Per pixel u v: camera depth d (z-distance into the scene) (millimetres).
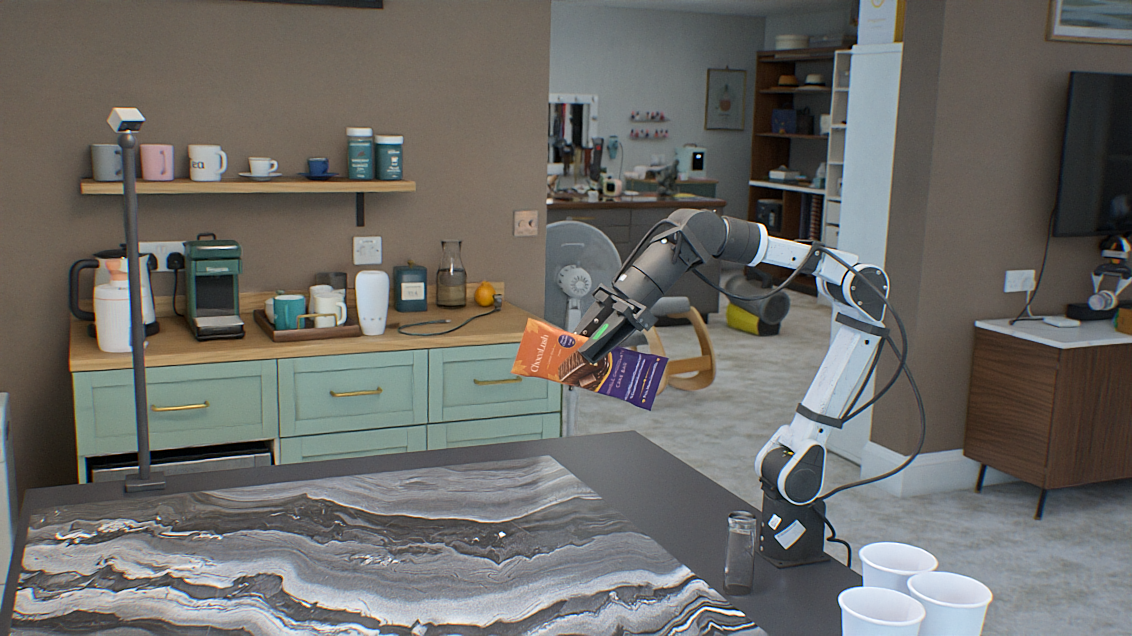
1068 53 4363
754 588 1469
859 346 1520
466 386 3059
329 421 2914
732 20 10199
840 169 8715
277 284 3300
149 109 3066
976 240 4359
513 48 3451
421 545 1581
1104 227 4461
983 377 4392
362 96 3293
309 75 3220
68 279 3067
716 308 7856
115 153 2919
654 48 9939
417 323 3146
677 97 10126
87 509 1686
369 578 1467
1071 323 4309
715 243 1422
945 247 4303
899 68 4440
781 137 9982
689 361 5689
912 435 4422
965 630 1197
